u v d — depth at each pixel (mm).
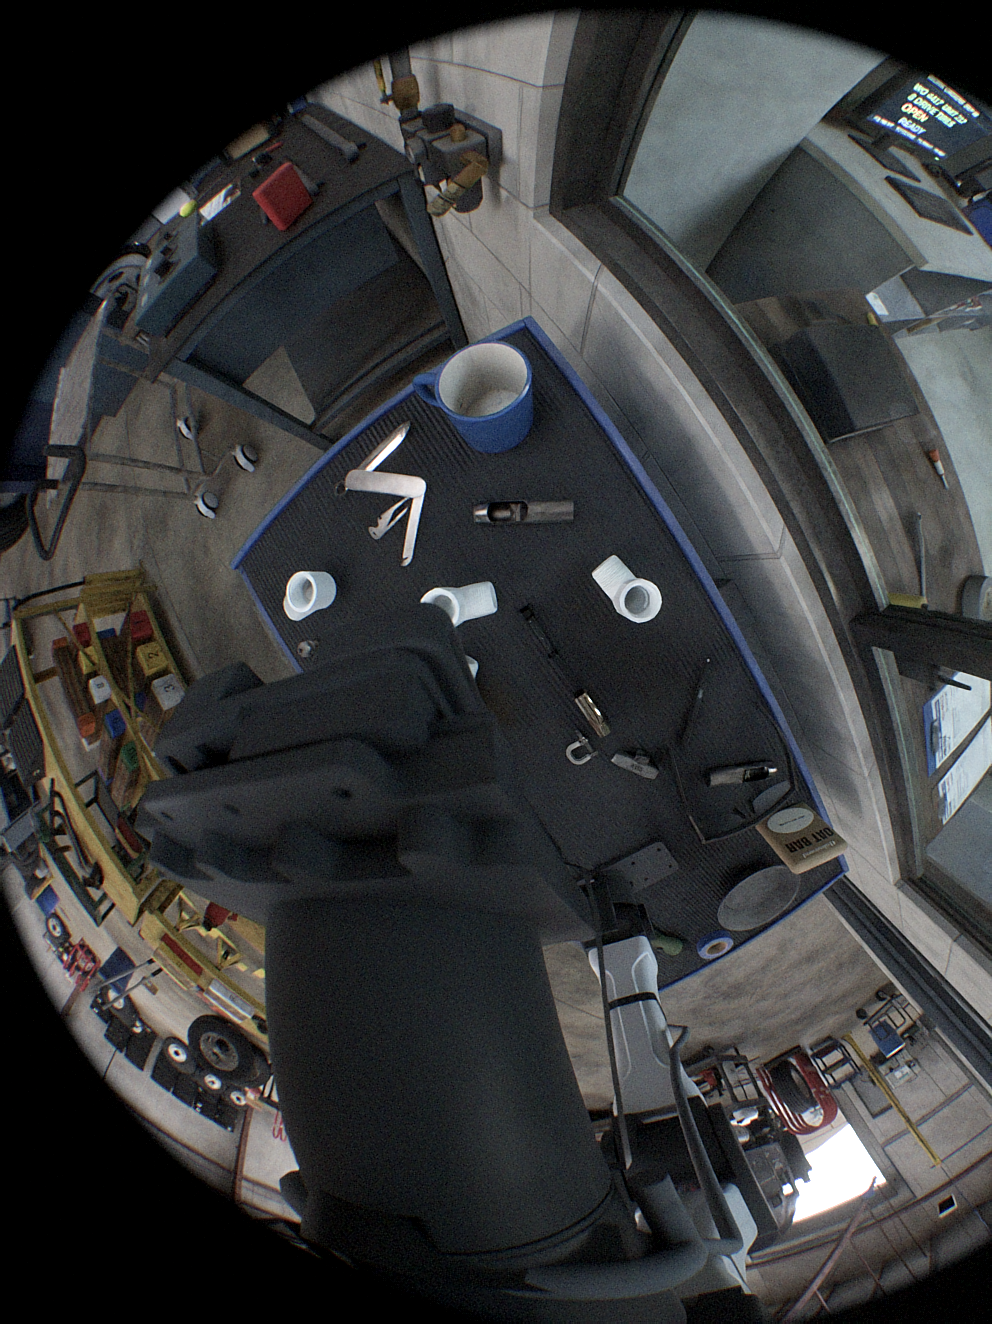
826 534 393
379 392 972
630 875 485
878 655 413
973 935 437
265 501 949
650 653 423
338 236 250
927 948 634
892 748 482
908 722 502
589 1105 2806
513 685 398
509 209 231
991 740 814
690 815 444
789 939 2240
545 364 316
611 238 246
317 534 305
